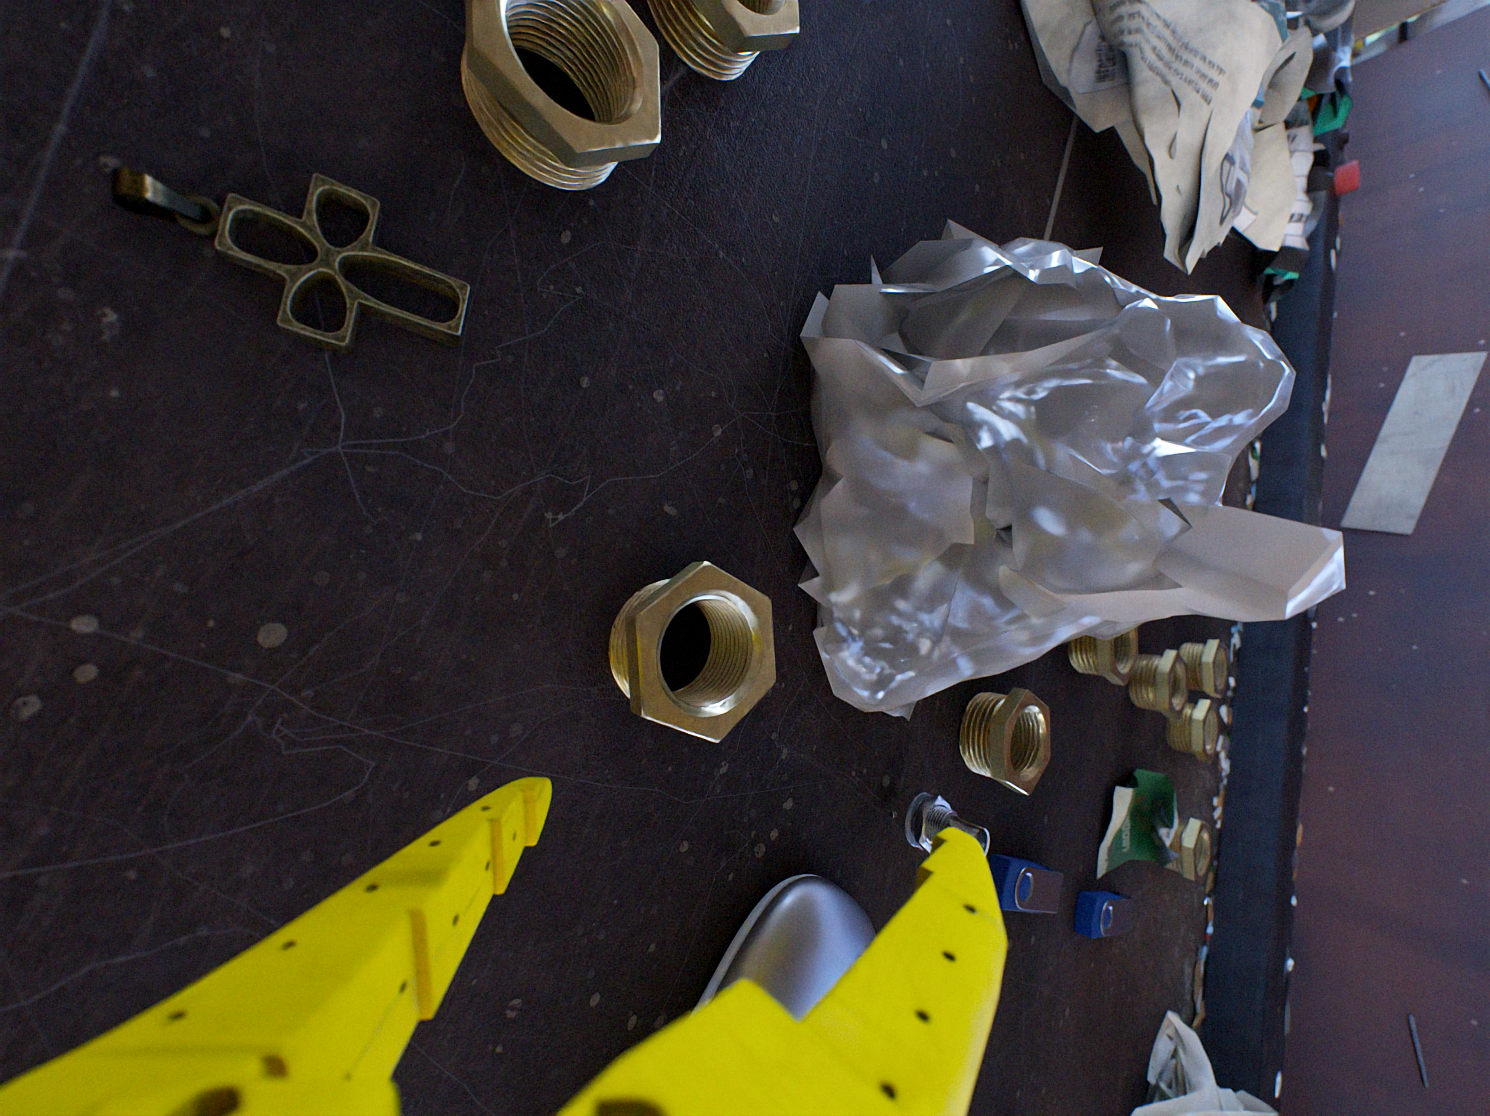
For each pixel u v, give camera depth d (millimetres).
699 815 145
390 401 104
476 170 113
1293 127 457
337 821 98
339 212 99
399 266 105
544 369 121
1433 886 432
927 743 206
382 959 64
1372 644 510
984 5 234
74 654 80
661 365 139
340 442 99
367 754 101
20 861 77
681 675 142
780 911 146
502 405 116
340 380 99
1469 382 537
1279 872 421
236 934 90
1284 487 509
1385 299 614
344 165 100
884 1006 60
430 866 77
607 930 129
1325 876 471
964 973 65
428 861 78
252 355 92
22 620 77
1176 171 264
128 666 83
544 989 120
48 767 78
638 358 135
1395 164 664
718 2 126
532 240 120
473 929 84
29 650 77
